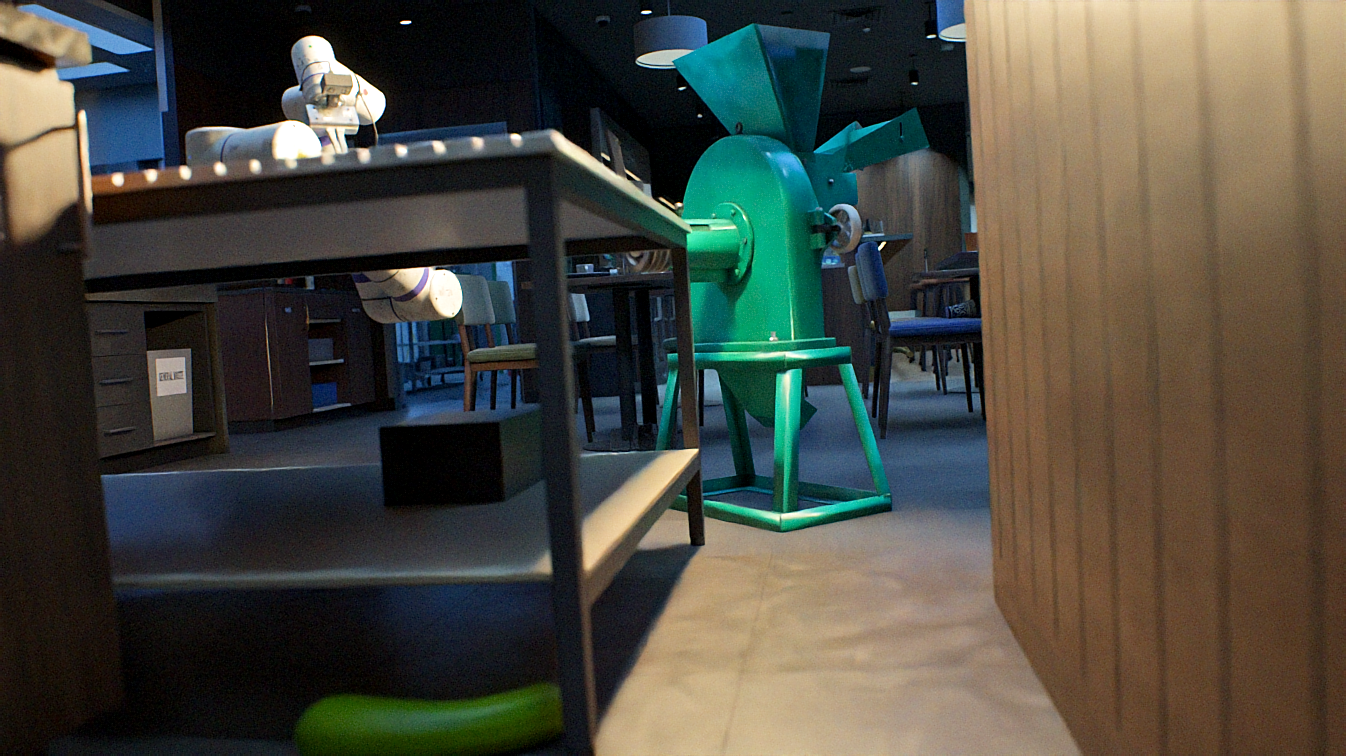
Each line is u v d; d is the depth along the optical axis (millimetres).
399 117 8043
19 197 1165
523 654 1751
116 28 6871
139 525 1868
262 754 1373
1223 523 724
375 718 1281
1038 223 1309
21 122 1173
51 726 1166
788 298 2721
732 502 3100
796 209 2715
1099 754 1126
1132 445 945
